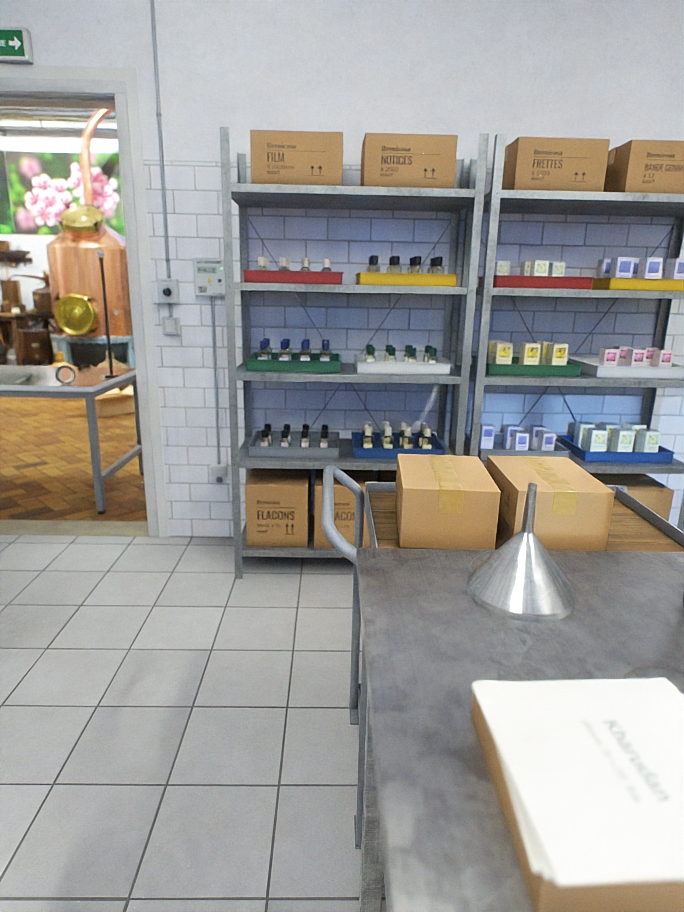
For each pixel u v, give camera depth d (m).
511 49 2.469
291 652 2.109
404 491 1.130
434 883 0.423
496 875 0.430
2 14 2.407
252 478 2.643
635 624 0.762
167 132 2.537
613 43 2.468
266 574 2.681
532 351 2.489
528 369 2.459
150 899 1.250
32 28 2.422
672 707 0.541
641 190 2.271
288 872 1.313
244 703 1.845
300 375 2.385
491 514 1.133
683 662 0.685
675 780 0.459
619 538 1.229
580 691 0.560
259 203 2.476
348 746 1.679
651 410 2.872
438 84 2.501
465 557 0.945
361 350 2.813
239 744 1.679
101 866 1.318
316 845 1.378
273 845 1.377
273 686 1.926
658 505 2.609
